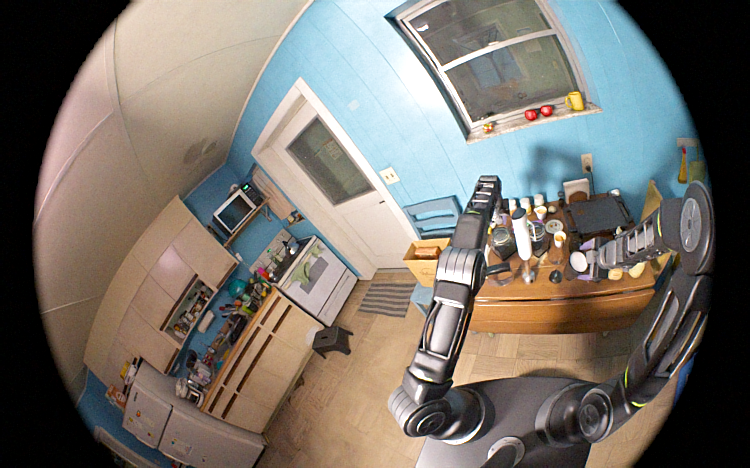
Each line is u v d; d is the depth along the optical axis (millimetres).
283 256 2679
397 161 1281
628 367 90
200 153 1413
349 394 1645
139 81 253
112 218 617
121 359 765
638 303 335
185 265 1616
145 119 464
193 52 405
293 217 2652
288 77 1056
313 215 2258
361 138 1257
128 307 1029
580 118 533
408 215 1519
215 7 252
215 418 1294
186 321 1594
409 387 342
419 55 781
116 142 347
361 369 1806
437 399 315
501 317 866
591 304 508
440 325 364
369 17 627
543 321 734
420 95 894
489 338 1333
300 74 1017
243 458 1132
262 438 1537
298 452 1297
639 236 159
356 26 685
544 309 675
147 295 1233
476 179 1116
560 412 198
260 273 2292
